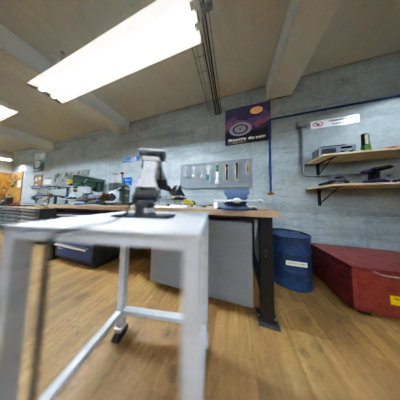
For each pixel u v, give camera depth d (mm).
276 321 592
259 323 582
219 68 1118
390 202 930
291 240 830
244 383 394
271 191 1176
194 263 181
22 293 242
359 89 1035
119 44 708
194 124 1524
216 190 1375
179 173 1545
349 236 992
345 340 518
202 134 1479
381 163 961
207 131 1460
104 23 839
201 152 1467
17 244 236
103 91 1364
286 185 1159
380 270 626
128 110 1649
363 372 421
